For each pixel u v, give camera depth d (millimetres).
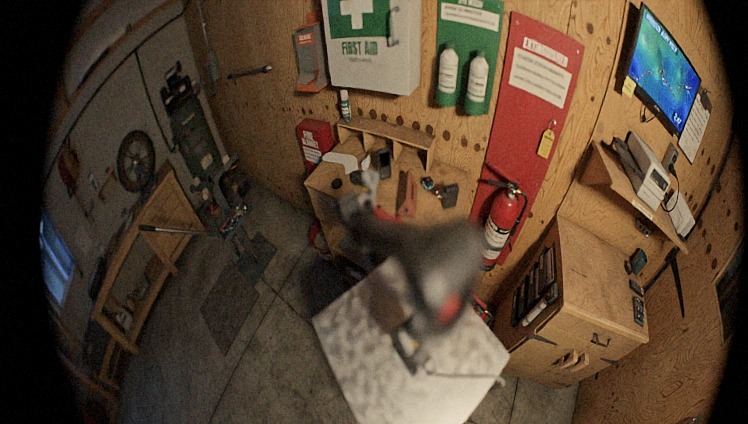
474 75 627
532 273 902
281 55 1043
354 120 1051
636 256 532
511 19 495
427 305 196
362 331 572
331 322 586
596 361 615
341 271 1507
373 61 716
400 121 988
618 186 374
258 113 1520
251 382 1153
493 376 466
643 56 199
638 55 215
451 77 677
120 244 766
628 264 568
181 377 988
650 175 280
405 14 560
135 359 813
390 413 442
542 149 679
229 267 1722
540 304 713
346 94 959
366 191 527
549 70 516
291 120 1367
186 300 1453
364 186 524
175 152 1682
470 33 601
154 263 1398
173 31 1061
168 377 927
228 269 1708
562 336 652
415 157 1030
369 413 442
